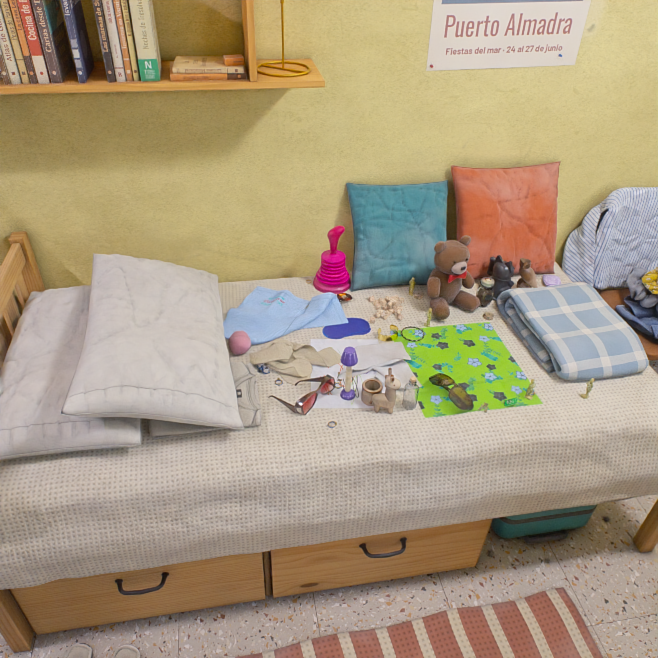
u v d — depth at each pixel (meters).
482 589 1.801
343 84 1.792
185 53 1.663
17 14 1.353
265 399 1.587
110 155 1.800
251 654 1.624
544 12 1.765
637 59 1.907
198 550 1.460
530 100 1.929
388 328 1.854
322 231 2.092
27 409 1.389
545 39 1.814
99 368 1.359
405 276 1.993
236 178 1.916
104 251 1.992
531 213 2.018
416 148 1.962
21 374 1.502
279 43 1.690
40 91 1.441
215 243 2.047
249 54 1.475
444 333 1.840
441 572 1.842
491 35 1.779
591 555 1.904
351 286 2.011
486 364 1.726
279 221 2.038
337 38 1.709
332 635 1.671
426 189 1.998
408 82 1.823
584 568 1.867
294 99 1.794
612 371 1.669
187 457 1.420
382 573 1.765
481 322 1.893
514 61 1.839
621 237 2.183
